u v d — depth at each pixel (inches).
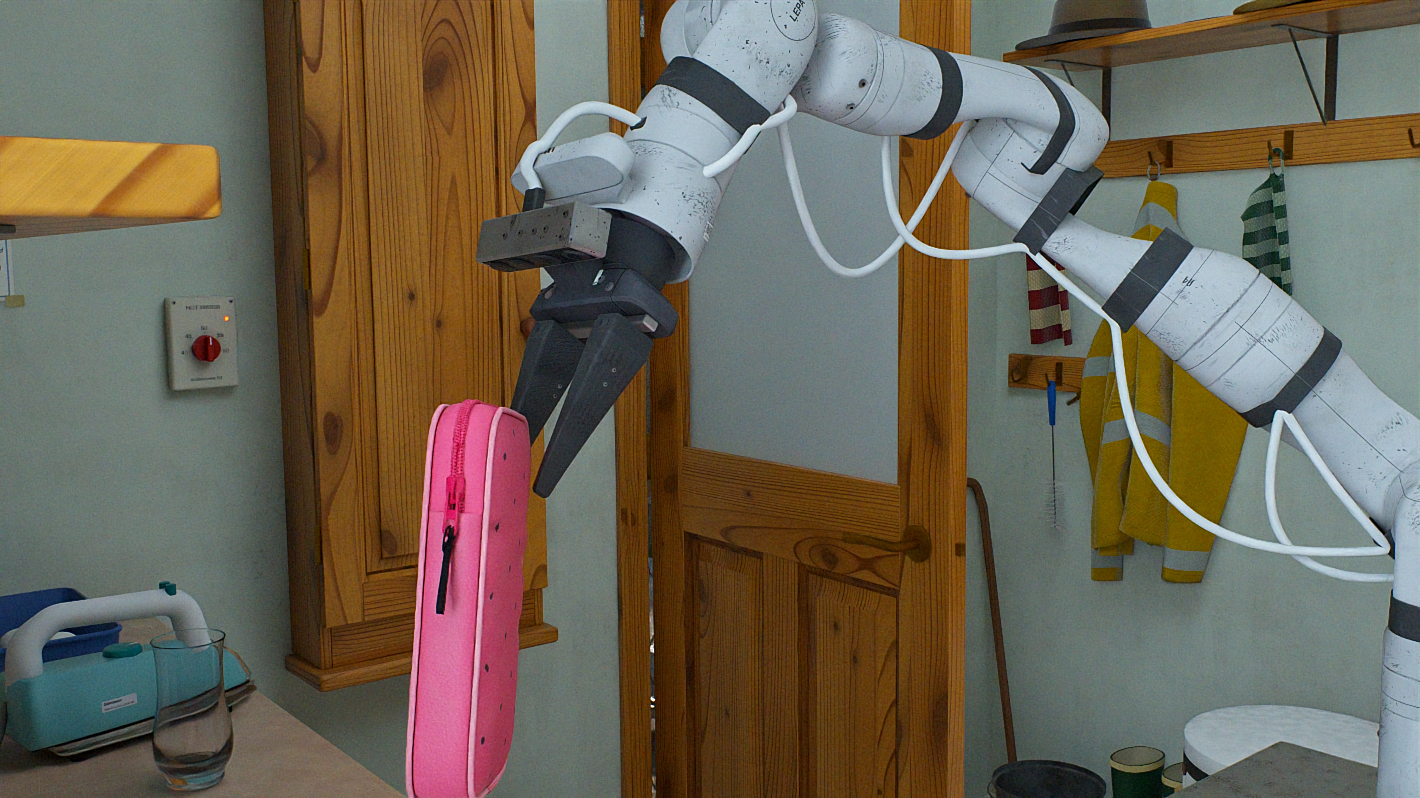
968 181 40.51
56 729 54.34
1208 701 109.77
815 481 84.49
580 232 26.93
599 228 27.28
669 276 31.29
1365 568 98.63
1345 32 96.20
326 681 78.74
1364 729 79.00
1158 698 113.55
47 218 14.80
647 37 96.38
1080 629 119.47
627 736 99.91
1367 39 95.73
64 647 63.58
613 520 98.48
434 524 24.03
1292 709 82.77
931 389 75.58
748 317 89.97
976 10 119.47
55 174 14.32
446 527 24.01
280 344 81.18
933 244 74.66
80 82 73.50
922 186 75.04
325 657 79.83
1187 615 110.75
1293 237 101.16
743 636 92.13
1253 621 106.07
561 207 27.25
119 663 57.16
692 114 30.14
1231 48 103.03
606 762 99.74
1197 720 81.53
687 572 97.37
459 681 23.86
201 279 78.41
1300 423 38.91
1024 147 39.18
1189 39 98.58
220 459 79.90
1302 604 102.71
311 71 75.78
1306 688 102.95
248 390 80.65
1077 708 120.36
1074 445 118.53
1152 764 108.69
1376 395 39.07
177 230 77.34
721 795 95.65
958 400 74.78
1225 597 107.86
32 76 71.98
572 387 27.74
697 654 97.42
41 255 72.92
